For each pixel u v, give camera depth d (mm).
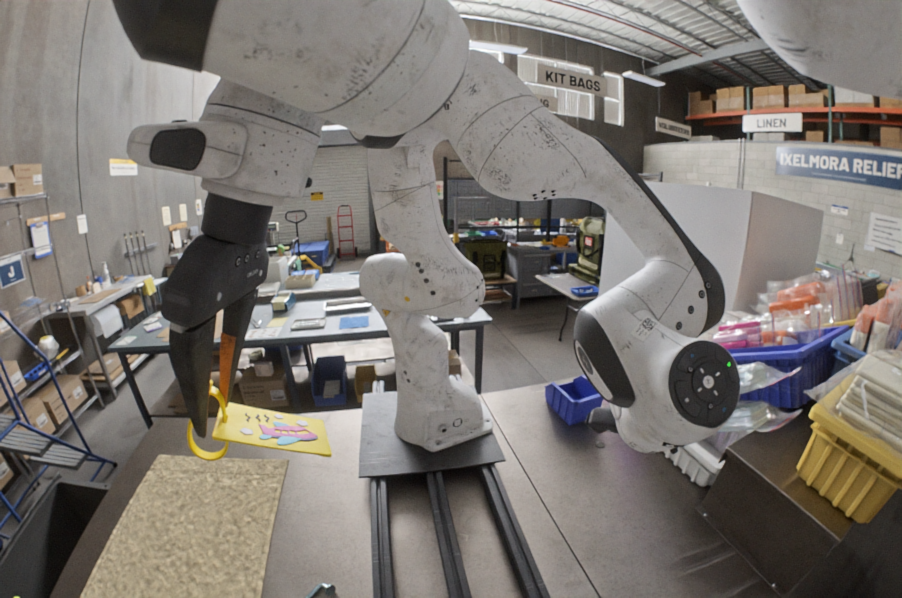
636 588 374
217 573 366
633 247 1918
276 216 7362
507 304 4785
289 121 179
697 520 471
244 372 1990
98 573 272
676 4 4958
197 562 373
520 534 477
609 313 302
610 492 577
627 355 277
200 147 151
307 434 307
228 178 171
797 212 1288
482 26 7116
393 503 572
